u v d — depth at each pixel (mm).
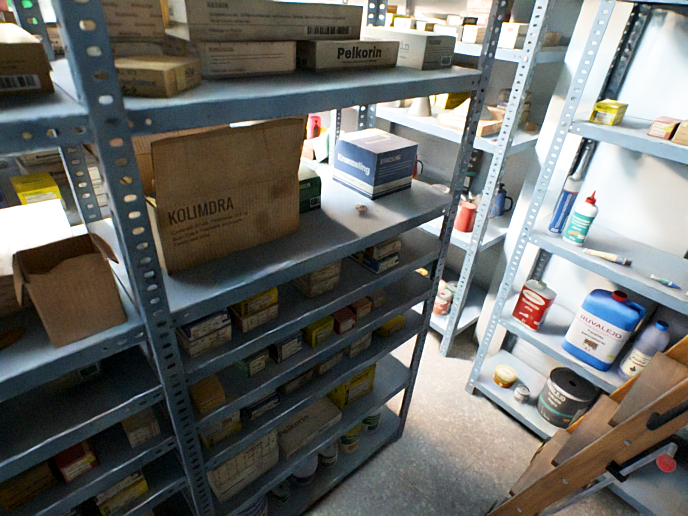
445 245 1185
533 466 1381
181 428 798
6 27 606
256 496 1129
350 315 1065
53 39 1386
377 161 1018
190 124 542
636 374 1265
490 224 1966
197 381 772
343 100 694
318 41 761
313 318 924
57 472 726
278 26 719
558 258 1713
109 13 584
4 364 554
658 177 1361
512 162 2054
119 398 690
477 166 2180
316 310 918
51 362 566
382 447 1684
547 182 1344
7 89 496
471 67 1994
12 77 494
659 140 1102
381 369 1522
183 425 798
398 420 1683
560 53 1469
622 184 1448
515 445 1728
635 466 919
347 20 807
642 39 1281
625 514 1516
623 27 1307
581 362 1479
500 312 1655
